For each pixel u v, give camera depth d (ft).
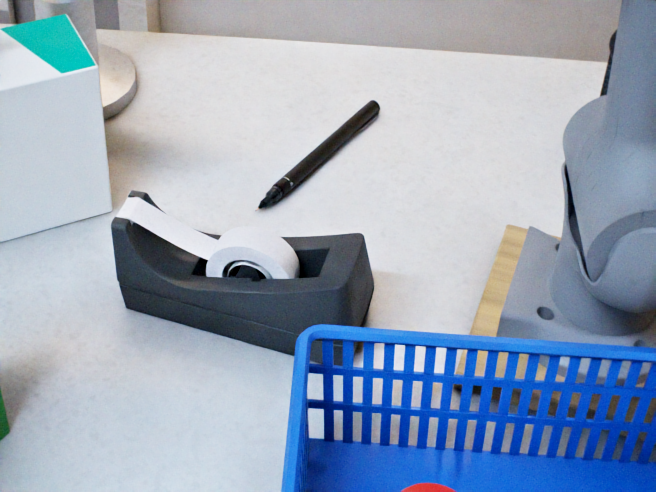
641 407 2.061
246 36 8.547
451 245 2.599
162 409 2.237
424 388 2.072
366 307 2.323
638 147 1.975
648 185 1.969
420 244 2.599
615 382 2.028
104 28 8.435
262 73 3.077
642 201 1.960
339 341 2.258
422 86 3.051
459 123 2.935
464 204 2.704
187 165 2.786
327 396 2.103
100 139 2.510
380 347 2.369
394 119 2.941
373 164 2.805
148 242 2.353
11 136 2.404
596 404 2.205
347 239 2.307
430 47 8.482
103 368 2.310
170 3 8.409
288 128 2.903
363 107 2.916
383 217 2.664
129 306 2.419
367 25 8.402
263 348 2.360
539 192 2.743
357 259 2.245
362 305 2.296
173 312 2.378
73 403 2.242
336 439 2.193
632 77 1.904
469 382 2.055
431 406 2.257
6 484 2.098
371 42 8.495
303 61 3.124
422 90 3.038
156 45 3.166
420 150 2.850
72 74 2.374
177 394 2.265
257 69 3.091
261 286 2.275
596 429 2.104
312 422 2.222
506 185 2.759
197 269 2.373
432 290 2.493
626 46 1.886
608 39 8.309
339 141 2.824
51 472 2.121
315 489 2.096
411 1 8.240
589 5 8.139
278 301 2.257
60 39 2.462
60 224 2.610
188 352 2.347
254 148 2.840
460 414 2.105
